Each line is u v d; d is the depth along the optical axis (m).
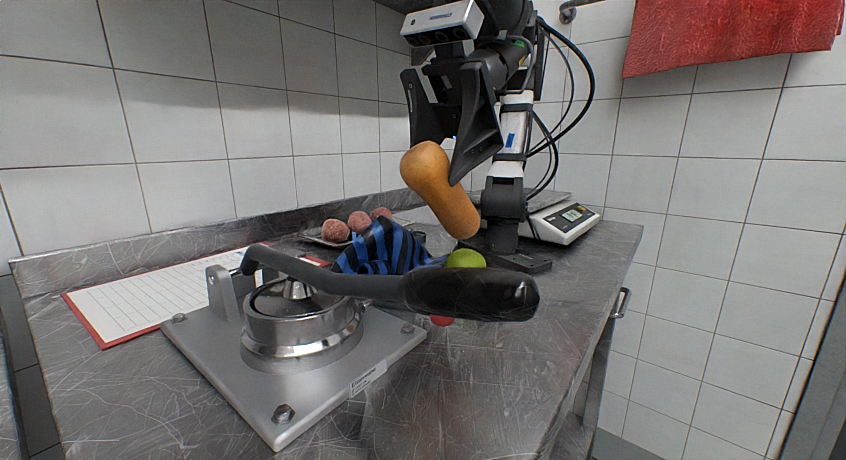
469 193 0.900
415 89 0.383
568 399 0.320
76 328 0.412
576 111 0.976
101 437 0.263
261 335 0.317
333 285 0.304
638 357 1.012
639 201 0.926
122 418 0.281
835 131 0.690
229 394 0.290
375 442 0.257
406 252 0.561
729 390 0.892
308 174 0.858
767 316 0.814
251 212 0.757
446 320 0.333
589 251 0.692
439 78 0.395
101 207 0.558
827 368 0.761
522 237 0.787
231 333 0.378
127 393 0.307
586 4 0.845
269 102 0.748
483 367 0.341
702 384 0.926
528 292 0.189
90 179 0.543
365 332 0.381
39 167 0.500
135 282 0.531
